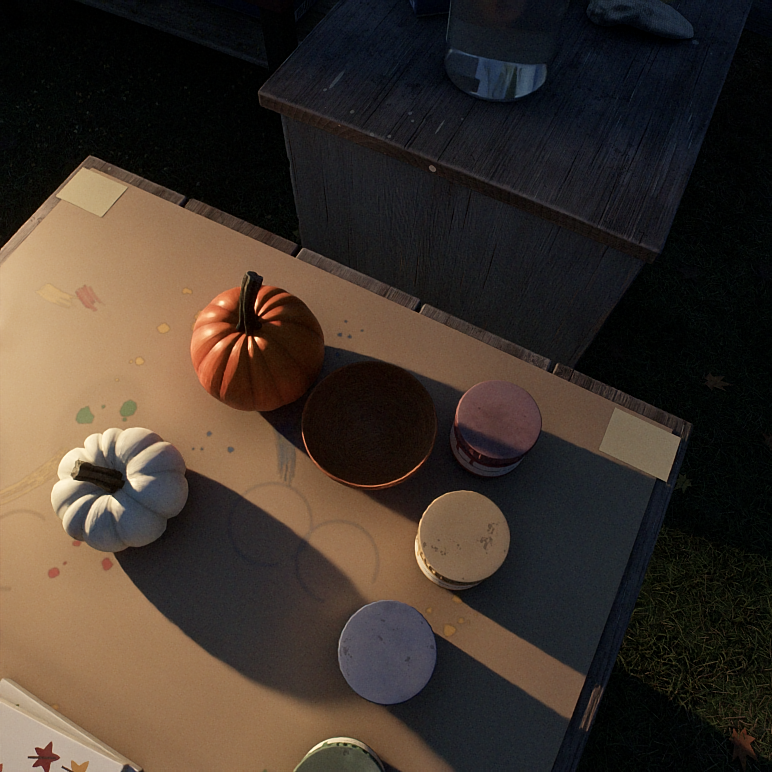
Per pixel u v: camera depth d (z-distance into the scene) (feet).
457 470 1.905
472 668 1.673
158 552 1.785
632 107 2.209
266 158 5.540
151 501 1.674
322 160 2.425
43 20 6.375
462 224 2.350
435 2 2.343
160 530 1.713
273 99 2.200
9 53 6.138
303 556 1.790
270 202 5.369
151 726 1.596
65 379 2.007
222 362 1.742
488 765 1.575
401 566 1.784
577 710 1.638
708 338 4.879
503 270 2.465
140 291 2.151
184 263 2.202
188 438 1.931
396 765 1.572
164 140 5.652
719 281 5.123
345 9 2.405
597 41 2.359
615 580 1.776
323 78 2.236
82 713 1.604
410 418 1.901
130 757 1.564
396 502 1.861
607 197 2.028
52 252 2.214
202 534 1.810
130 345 2.063
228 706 1.622
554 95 2.224
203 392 1.997
